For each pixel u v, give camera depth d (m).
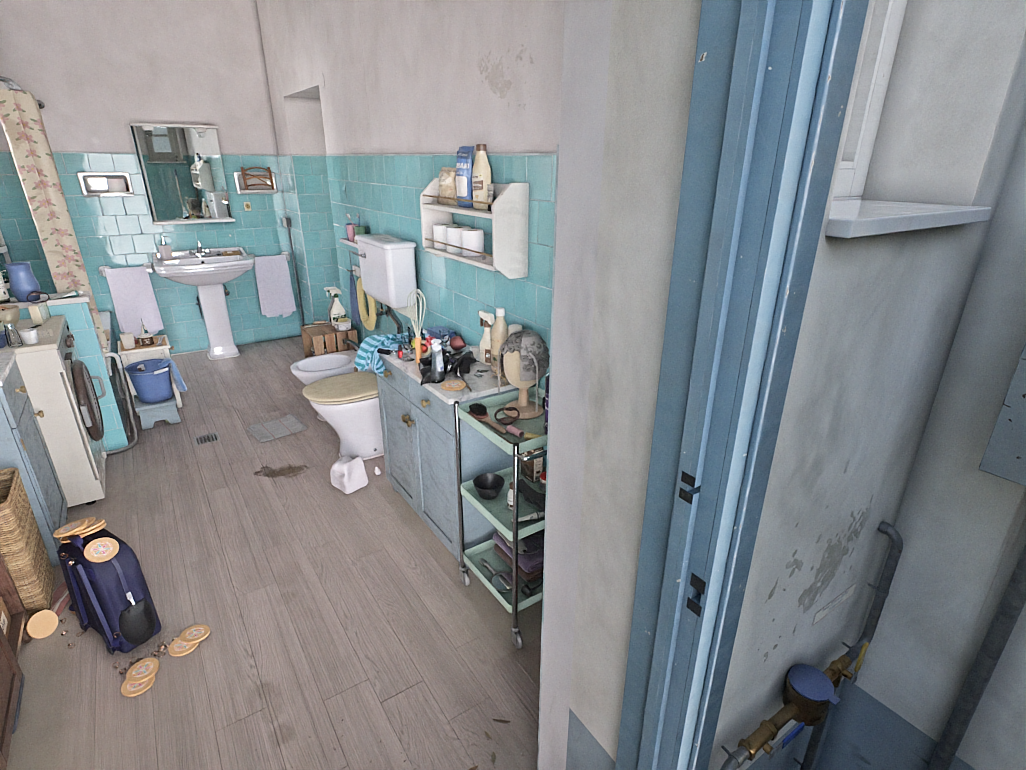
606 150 0.856
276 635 2.054
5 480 2.136
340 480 2.907
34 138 2.868
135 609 1.926
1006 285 0.992
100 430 2.918
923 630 1.236
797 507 0.910
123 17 4.069
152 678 1.871
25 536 2.034
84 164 4.202
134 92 4.237
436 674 1.905
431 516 2.513
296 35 3.826
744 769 1.196
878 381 0.932
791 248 0.645
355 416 3.095
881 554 1.257
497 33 1.991
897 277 0.845
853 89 0.626
